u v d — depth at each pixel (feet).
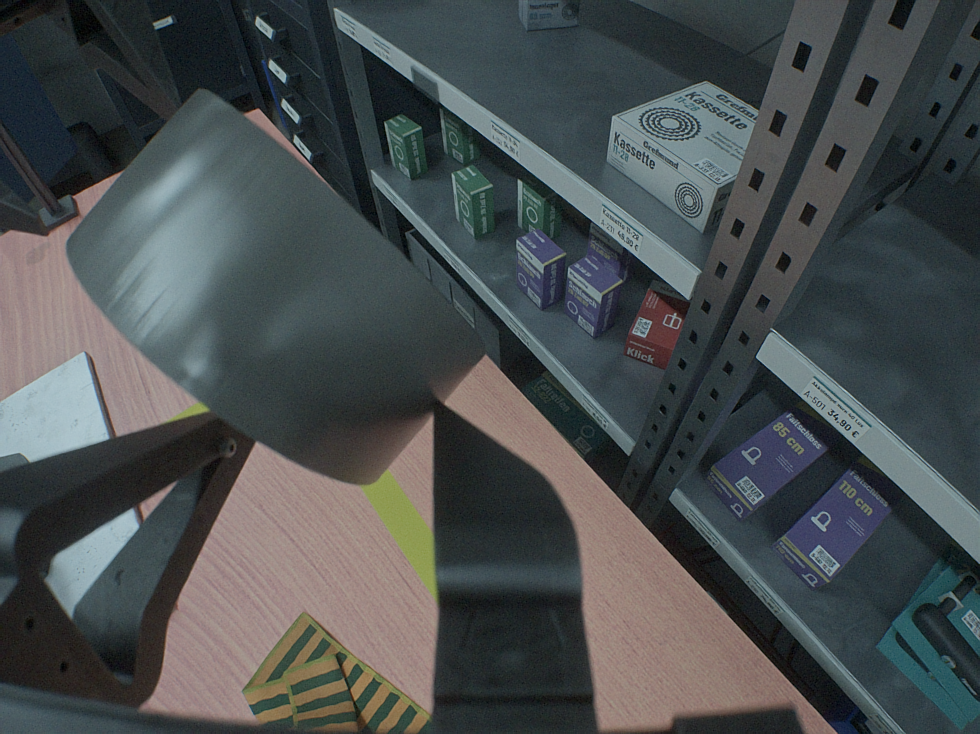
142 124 6.243
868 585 2.221
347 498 1.688
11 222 0.446
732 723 0.189
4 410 1.867
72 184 6.912
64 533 0.259
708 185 1.654
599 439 3.739
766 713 0.192
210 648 1.434
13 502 0.241
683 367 2.193
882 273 1.671
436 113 4.297
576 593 0.229
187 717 0.194
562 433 3.774
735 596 3.327
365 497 1.688
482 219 3.407
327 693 1.356
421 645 1.440
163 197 0.333
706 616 1.455
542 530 0.238
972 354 1.480
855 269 1.682
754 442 2.456
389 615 1.487
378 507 1.668
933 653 1.921
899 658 2.029
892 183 1.957
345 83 3.672
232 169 0.330
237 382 0.337
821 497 2.307
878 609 2.159
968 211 1.849
